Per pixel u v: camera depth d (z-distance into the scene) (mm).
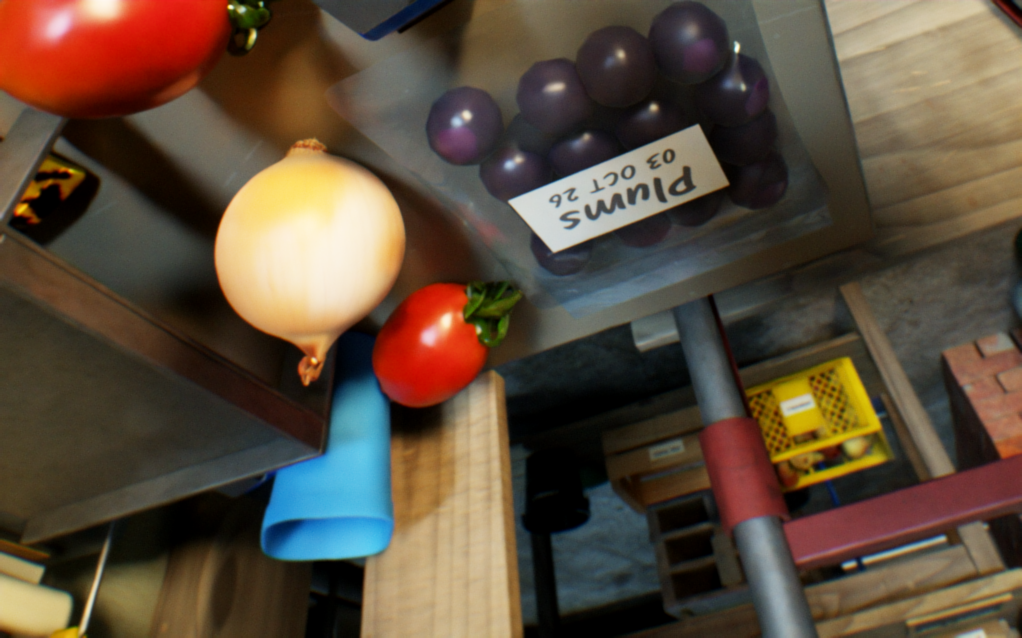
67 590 470
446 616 357
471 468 408
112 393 289
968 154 500
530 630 4378
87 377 279
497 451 410
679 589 2735
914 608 1506
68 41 191
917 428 1780
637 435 2182
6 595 346
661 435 2156
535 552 2402
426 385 345
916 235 474
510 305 361
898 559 4213
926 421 1783
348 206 273
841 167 368
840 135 352
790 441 2032
